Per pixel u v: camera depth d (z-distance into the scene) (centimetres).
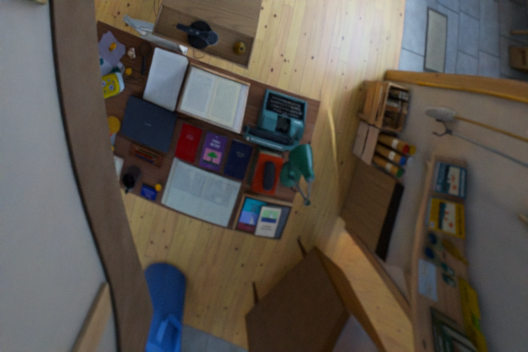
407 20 213.1
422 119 141.4
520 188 81.2
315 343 100.4
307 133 126.9
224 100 123.2
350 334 97.2
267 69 206.4
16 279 19.4
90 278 30.2
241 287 165.5
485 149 92.7
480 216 88.8
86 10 48.1
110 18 215.4
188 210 117.9
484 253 85.9
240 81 127.9
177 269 168.2
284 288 137.0
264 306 135.4
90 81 46.2
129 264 43.0
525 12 212.9
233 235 177.9
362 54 207.6
